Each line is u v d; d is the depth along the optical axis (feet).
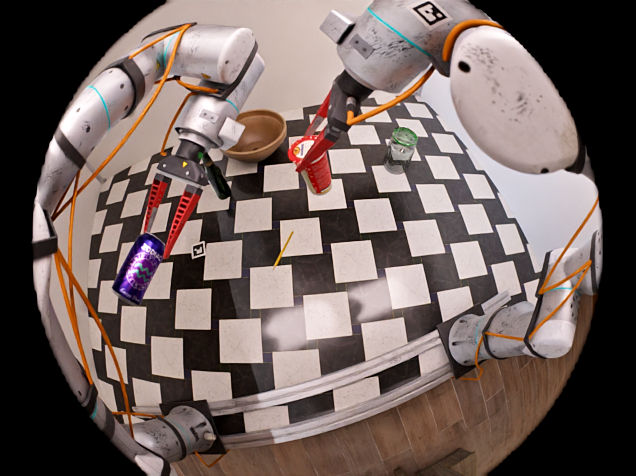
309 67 2.983
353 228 2.685
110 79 0.511
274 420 1.865
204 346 2.150
